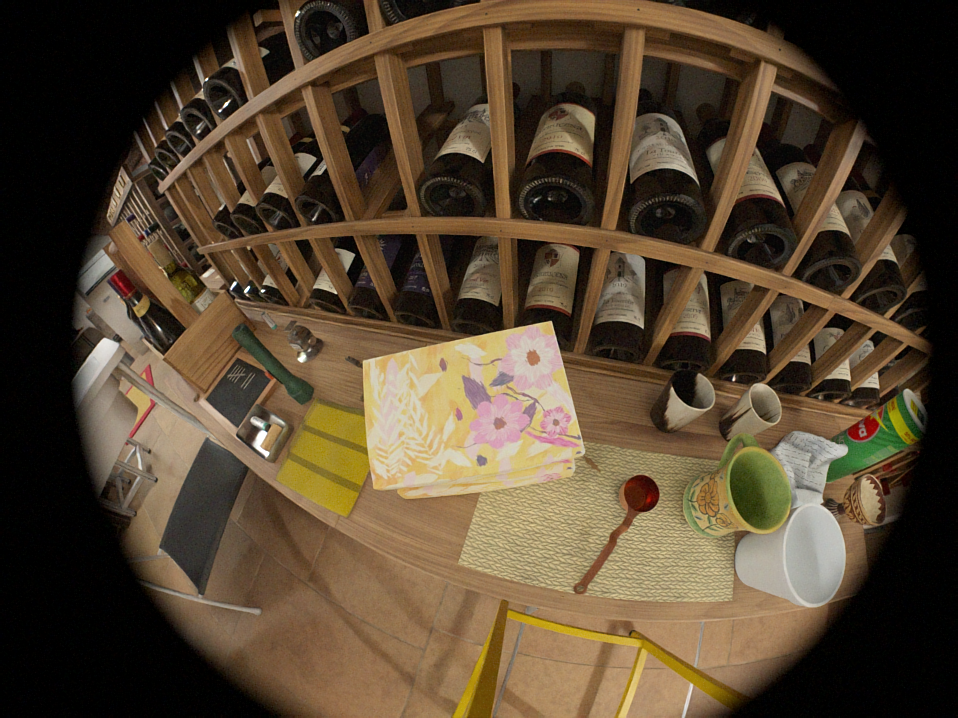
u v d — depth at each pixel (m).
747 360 0.286
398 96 0.174
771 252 0.182
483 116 0.236
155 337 0.283
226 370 0.416
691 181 0.172
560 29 0.122
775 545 0.143
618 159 0.178
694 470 0.274
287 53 0.172
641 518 0.249
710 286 0.384
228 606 0.521
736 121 0.125
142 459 0.907
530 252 0.454
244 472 0.825
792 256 0.172
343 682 0.500
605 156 0.274
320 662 0.539
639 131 0.208
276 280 0.451
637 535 0.238
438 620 0.714
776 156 0.190
